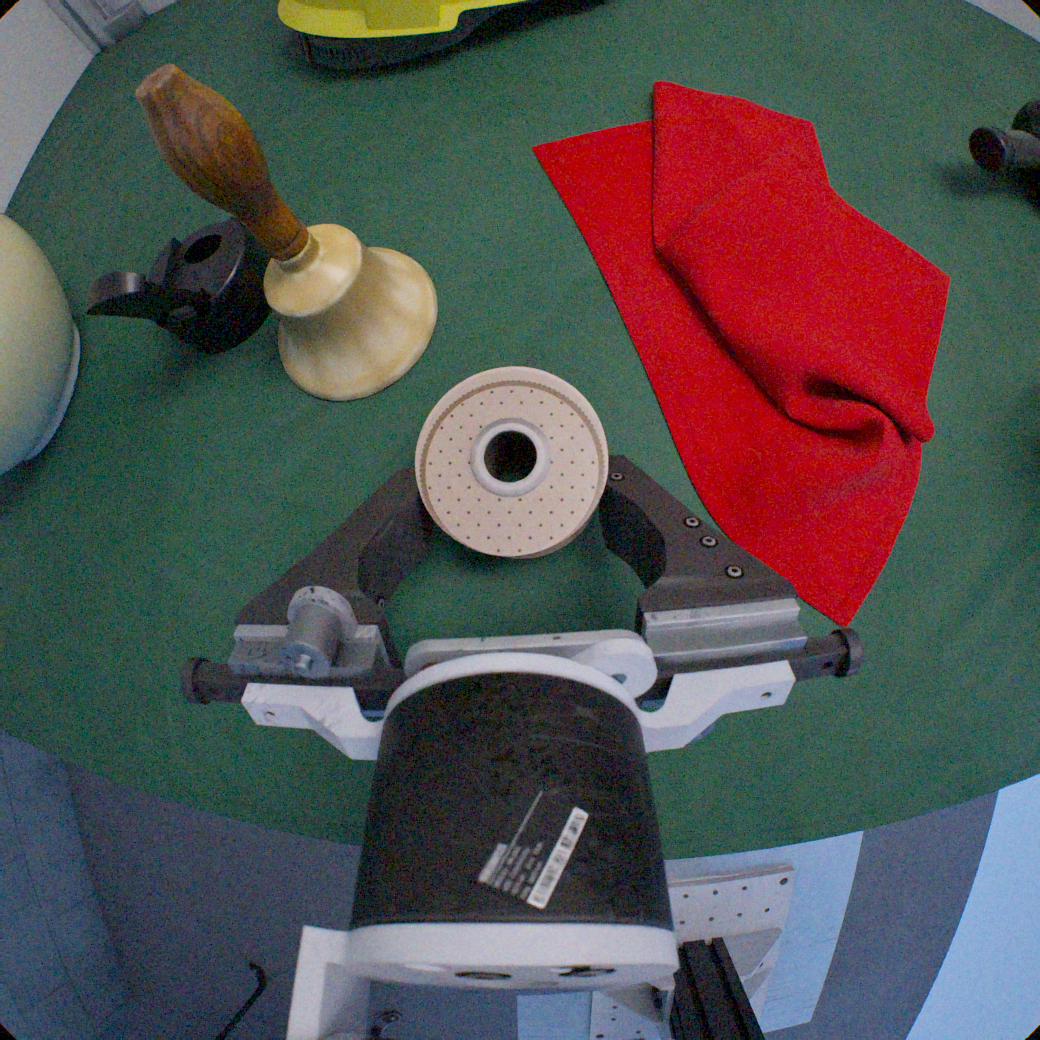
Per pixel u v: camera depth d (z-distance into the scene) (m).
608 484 0.171
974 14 0.236
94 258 0.262
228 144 0.104
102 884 0.932
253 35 0.279
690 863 0.418
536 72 0.246
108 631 0.232
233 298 0.211
